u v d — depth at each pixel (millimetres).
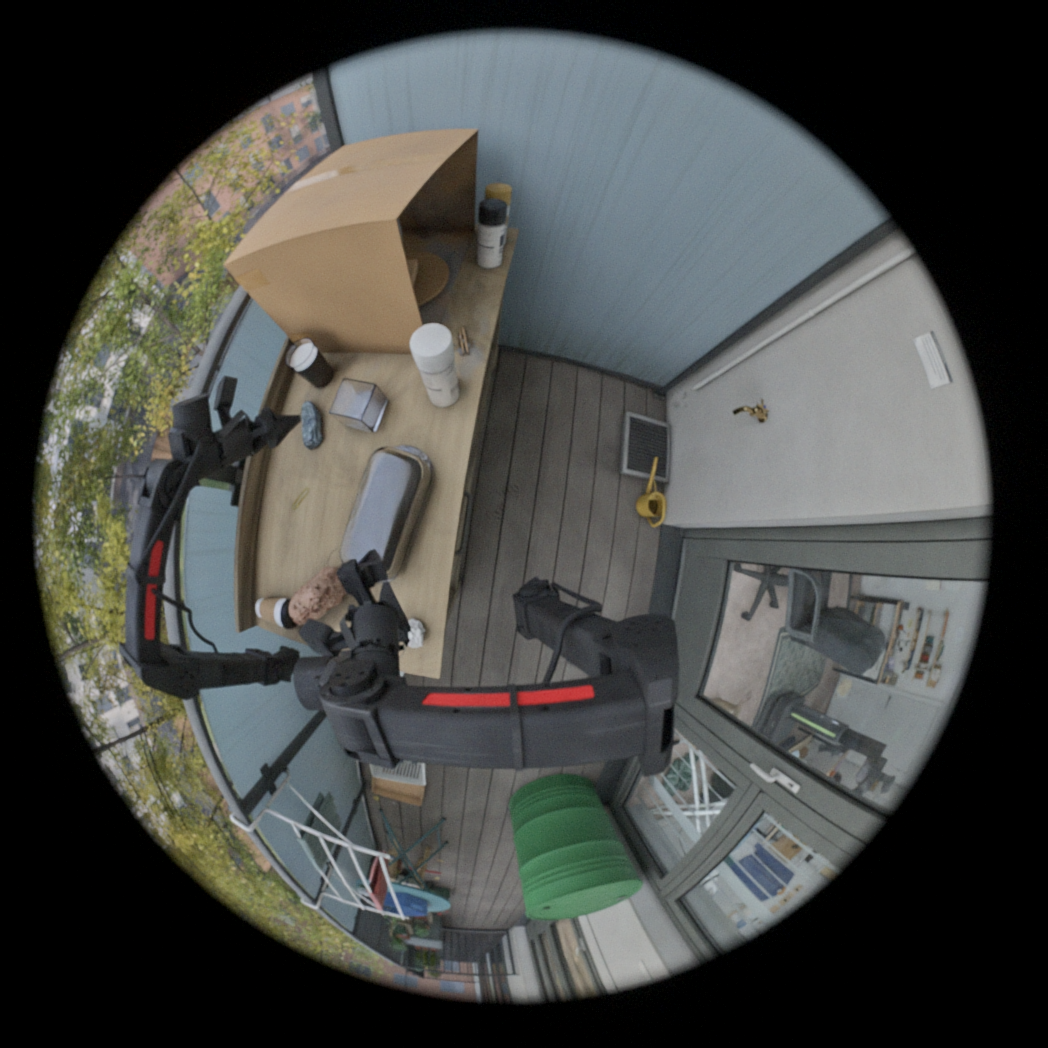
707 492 1167
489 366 1216
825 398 520
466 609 1408
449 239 596
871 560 418
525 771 1392
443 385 487
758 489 855
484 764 160
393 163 227
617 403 1534
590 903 523
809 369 567
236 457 303
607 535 1494
